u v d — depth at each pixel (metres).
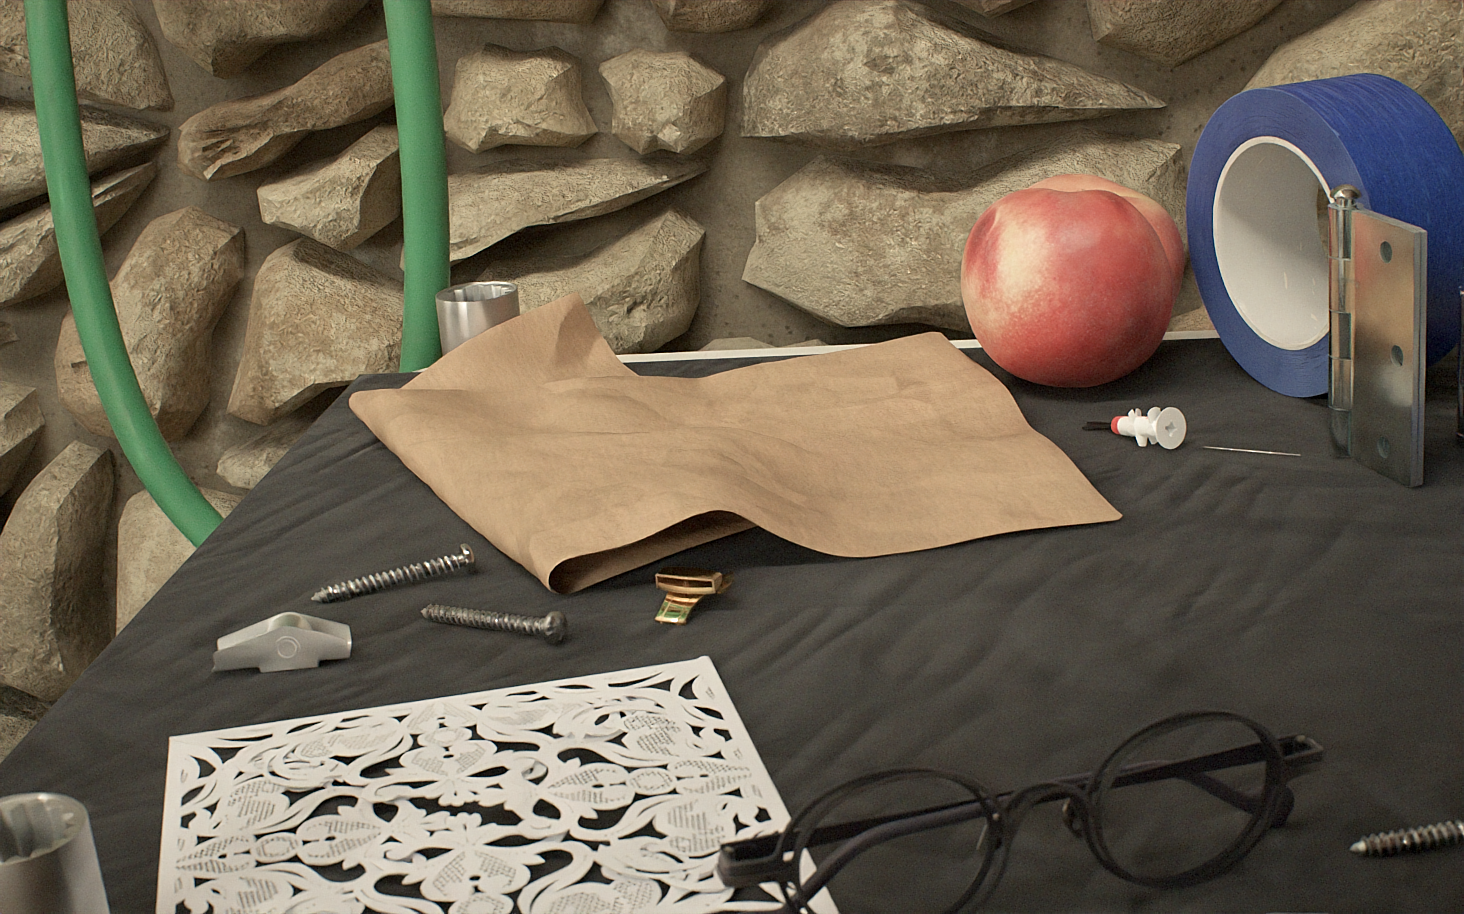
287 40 1.124
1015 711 0.573
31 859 0.447
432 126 0.957
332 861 0.520
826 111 1.087
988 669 0.600
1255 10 1.075
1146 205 0.826
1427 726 0.542
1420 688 0.563
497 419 0.837
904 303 1.110
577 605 0.670
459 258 1.131
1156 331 0.813
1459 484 0.704
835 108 1.085
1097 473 0.744
